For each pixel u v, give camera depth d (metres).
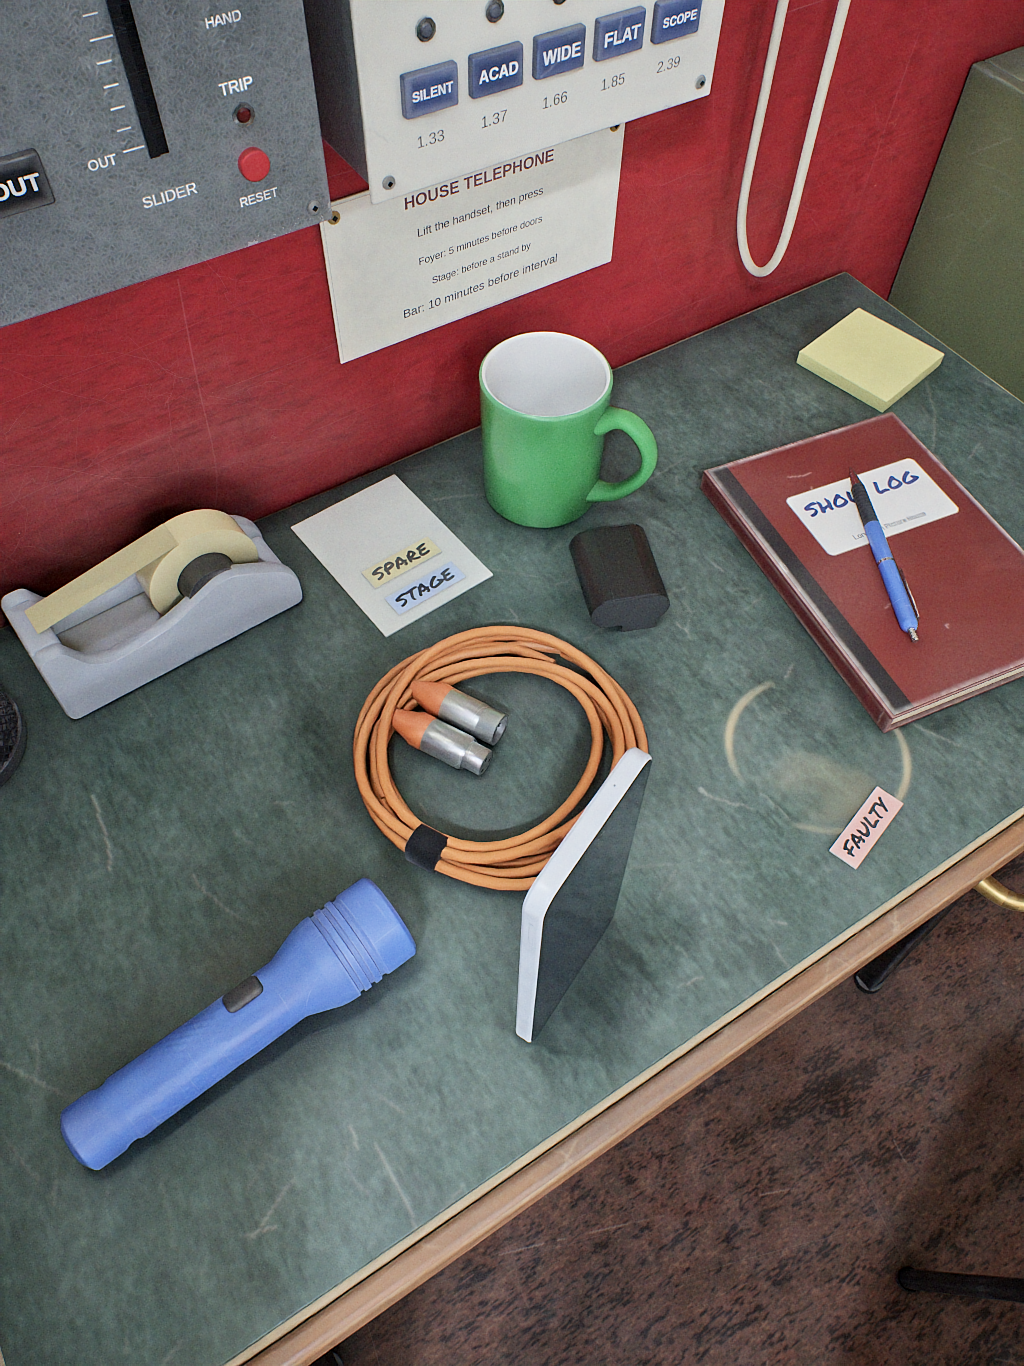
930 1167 1.156
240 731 0.578
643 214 0.674
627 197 0.655
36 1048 0.479
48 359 0.518
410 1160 0.454
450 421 0.712
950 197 0.808
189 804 0.552
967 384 0.757
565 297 0.688
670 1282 1.088
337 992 0.465
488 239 0.615
